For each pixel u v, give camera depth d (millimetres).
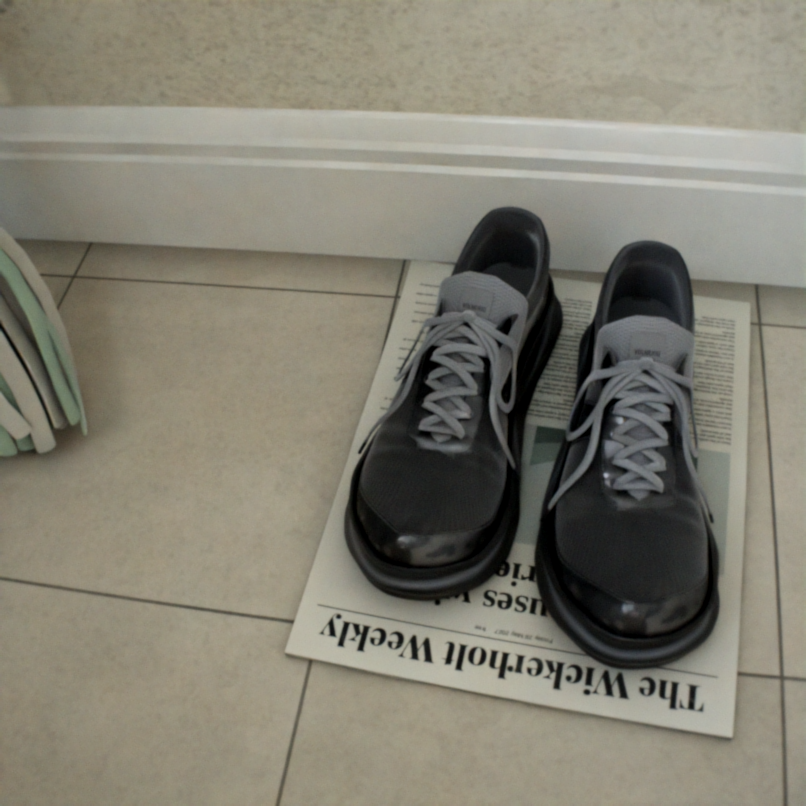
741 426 707
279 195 816
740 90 677
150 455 742
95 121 794
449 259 843
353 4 678
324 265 855
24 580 681
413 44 697
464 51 694
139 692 622
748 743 568
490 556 629
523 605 635
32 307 662
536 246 740
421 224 815
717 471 684
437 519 610
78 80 773
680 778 559
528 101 719
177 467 733
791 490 675
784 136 696
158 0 700
